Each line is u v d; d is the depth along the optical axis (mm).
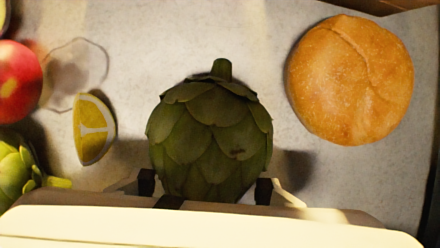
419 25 262
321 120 225
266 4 249
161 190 271
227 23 249
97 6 237
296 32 255
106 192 168
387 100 221
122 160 264
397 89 220
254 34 253
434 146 287
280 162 275
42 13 233
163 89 255
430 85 274
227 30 250
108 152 261
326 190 285
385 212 295
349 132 227
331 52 213
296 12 252
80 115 220
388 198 293
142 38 246
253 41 254
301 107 229
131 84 252
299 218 151
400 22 260
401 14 258
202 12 246
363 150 280
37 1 231
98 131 235
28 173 208
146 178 190
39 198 140
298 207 162
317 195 285
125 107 255
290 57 245
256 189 210
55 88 247
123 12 240
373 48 212
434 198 276
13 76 189
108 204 145
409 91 226
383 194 291
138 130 260
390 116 224
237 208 154
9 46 192
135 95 254
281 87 263
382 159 284
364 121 225
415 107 277
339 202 288
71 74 245
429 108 278
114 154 262
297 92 226
